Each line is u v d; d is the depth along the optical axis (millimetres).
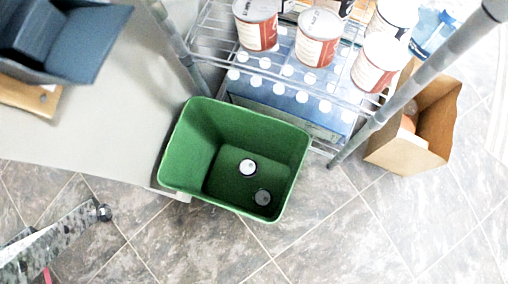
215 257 1140
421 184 1005
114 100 432
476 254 1030
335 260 1100
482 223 1001
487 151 929
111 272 1193
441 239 1038
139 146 599
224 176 1072
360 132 581
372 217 1054
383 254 1076
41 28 167
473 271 1045
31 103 252
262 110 805
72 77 203
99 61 199
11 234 1212
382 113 442
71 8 185
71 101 336
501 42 772
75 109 353
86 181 1125
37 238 742
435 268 1063
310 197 1063
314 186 1053
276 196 1070
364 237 1072
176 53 480
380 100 924
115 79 401
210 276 1156
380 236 1064
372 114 479
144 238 1151
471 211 998
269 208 1081
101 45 195
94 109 395
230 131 867
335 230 1078
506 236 994
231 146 1047
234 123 771
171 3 395
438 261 1057
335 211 1064
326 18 354
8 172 1149
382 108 433
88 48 196
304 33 365
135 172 638
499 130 896
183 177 854
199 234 1128
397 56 354
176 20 446
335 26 354
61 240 856
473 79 865
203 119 780
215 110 708
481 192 975
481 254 1027
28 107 251
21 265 687
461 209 1003
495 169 943
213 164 1065
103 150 479
